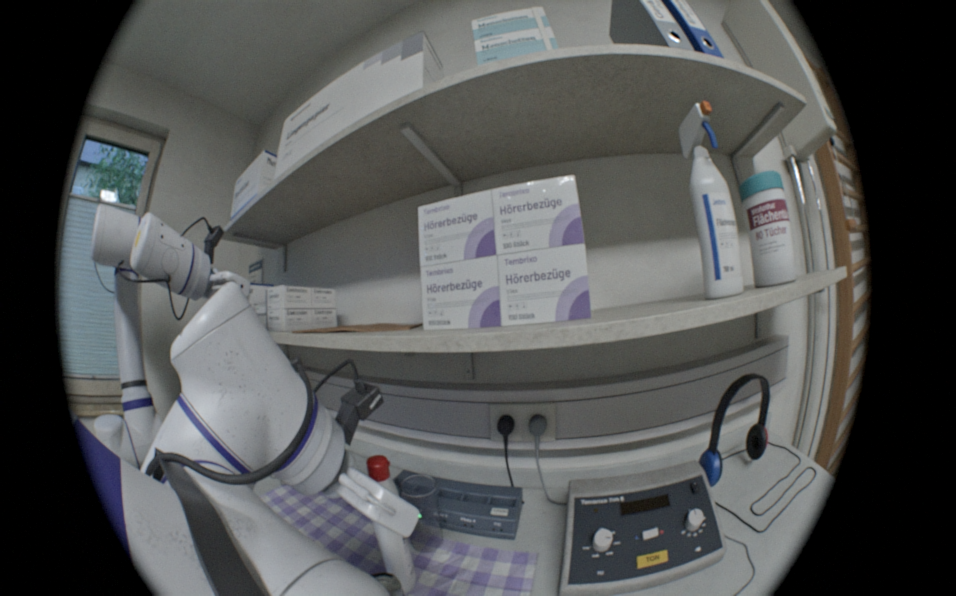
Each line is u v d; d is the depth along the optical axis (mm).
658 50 217
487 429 544
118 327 216
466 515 404
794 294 126
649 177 491
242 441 125
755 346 319
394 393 637
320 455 193
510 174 620
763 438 205
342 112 499
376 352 738
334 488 225
